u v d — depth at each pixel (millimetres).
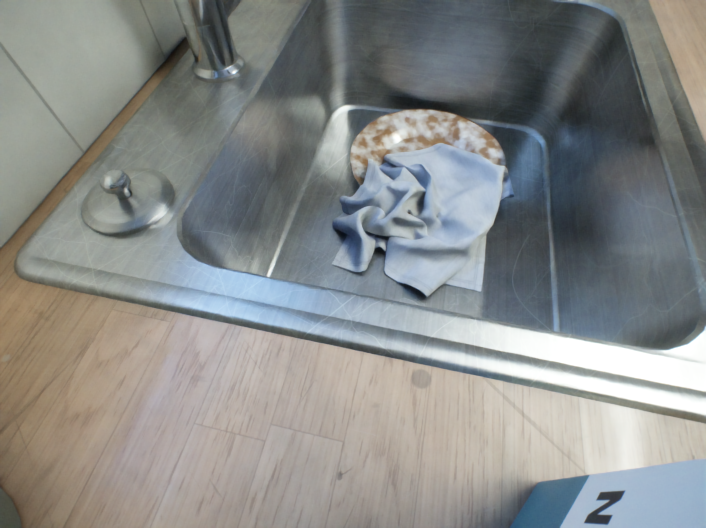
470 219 467
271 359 229
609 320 337
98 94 329
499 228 496
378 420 210
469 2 488
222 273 259
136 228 275
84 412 214
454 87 577
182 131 339
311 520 185
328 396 217
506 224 499
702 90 366
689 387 215
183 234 284
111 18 328
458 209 476
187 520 186
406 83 589
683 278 266
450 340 231
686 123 335
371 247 458
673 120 339
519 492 191
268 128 411
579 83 507
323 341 233
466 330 235
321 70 549
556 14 478
